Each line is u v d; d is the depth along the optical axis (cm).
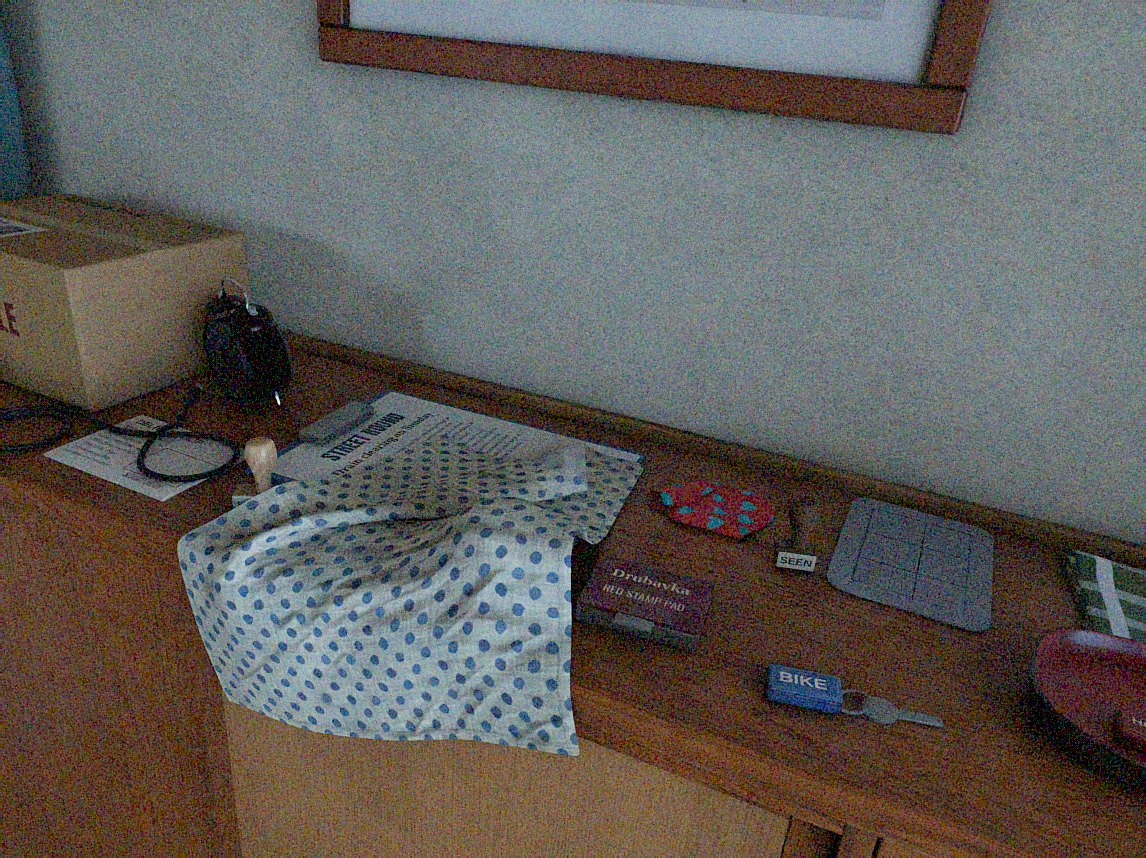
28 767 112.0
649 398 95.9
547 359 99.4
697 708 58.2
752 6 76.0
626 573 68.5
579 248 92.6
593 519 78.2
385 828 79.2
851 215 80.3
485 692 62.3
